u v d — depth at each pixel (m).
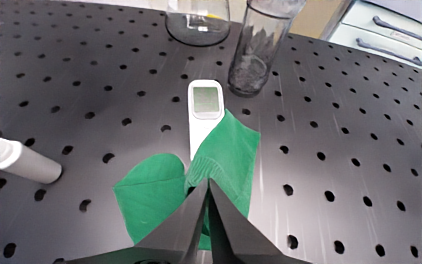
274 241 0.144
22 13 0.324
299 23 0.717
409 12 0.377
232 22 0.361
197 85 0.170
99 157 0.170
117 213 0.145
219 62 0.280
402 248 0.146
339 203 0.167
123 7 0.359
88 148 0.174
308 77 0.279
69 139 0.178
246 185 0.161
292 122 0.220
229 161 0.141
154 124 0.198
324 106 0.244
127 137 0.186
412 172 0.202
